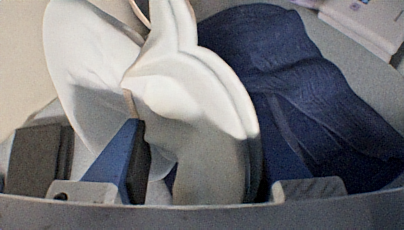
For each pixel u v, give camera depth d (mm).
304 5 725
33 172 410
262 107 444
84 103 126
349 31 579
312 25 531
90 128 133
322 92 424
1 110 495
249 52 442
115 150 87
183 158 93
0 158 465
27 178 405
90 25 114
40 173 408
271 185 75
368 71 461
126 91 102
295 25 449
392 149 353
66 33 123
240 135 70
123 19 567
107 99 113
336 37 509
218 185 86
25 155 426
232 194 81
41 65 506
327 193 64
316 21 535
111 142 91
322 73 427
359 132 392
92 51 111
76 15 120
